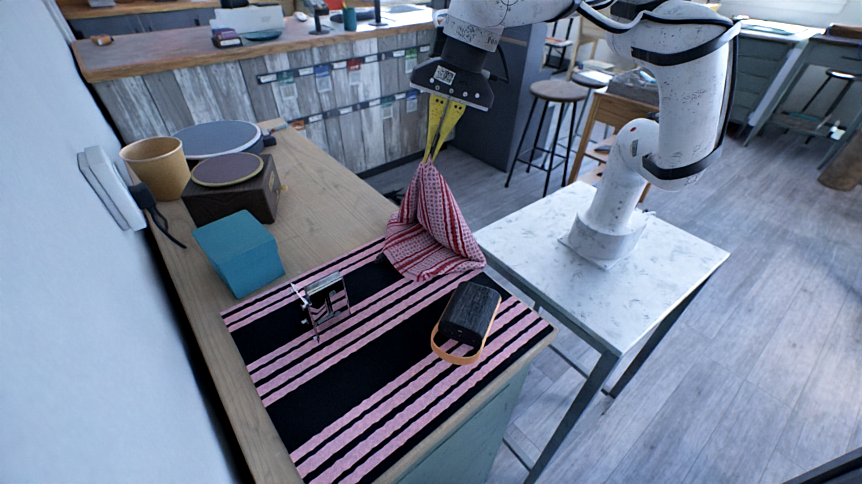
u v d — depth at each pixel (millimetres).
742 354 1521
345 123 2179
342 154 2280
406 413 459
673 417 1322
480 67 496
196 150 894
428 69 497
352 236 729
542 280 735
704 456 1224
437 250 682
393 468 416
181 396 393
